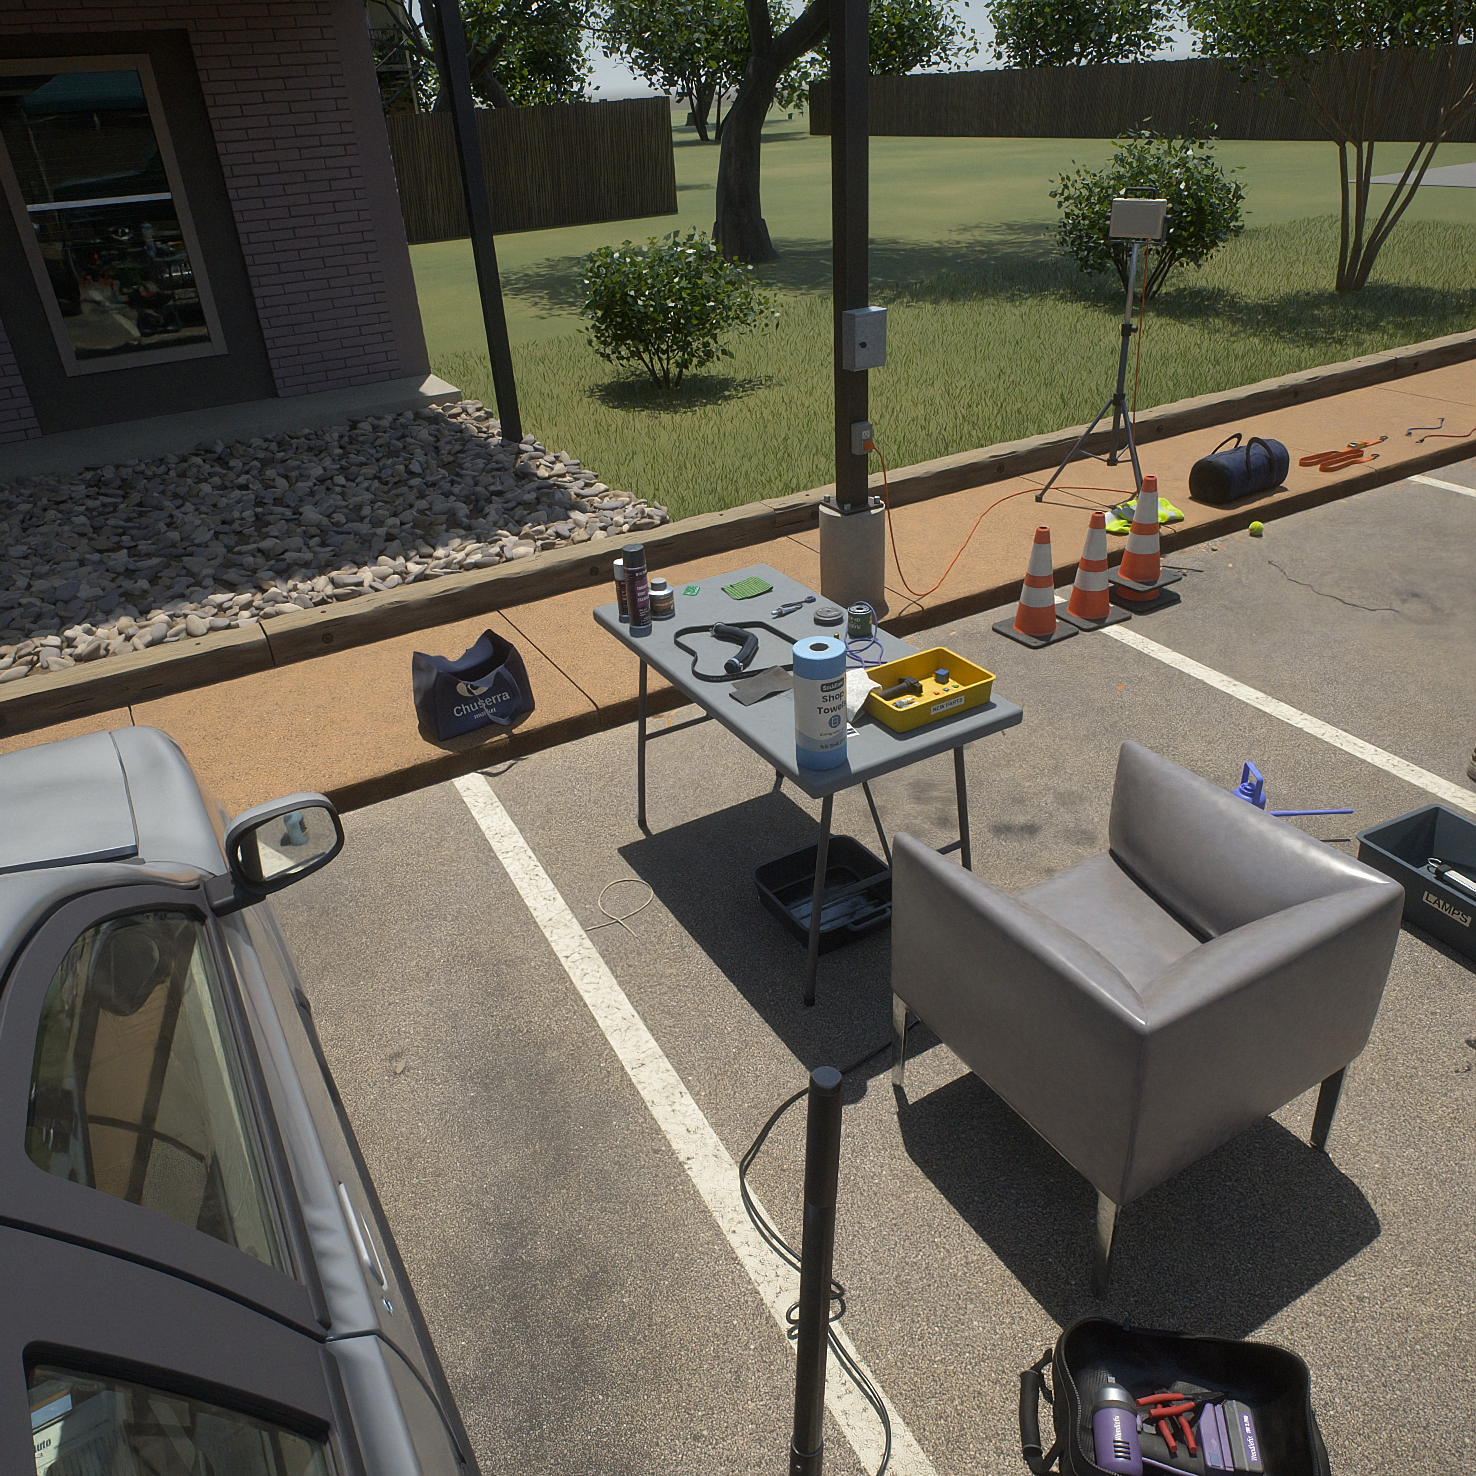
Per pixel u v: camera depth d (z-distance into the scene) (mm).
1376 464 6219
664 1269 2346
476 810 3891
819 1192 1144
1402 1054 2733
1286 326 9270
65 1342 792
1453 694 4207
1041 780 3859
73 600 5124
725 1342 2203
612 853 3629
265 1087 1464
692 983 3085
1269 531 5717
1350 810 3449
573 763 4126
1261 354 8553
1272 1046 2091
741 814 3781
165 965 1775
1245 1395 2042
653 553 5447
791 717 2799
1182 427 6915
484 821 3829
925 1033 2878
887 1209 2440
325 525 5843
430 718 4094
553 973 3151
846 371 4486
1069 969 2000
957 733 2695
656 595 3327
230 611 4943
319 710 4382
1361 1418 2017
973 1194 2461
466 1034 2965
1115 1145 2011
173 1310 922
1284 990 2034
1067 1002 2015
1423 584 5064
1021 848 3532
